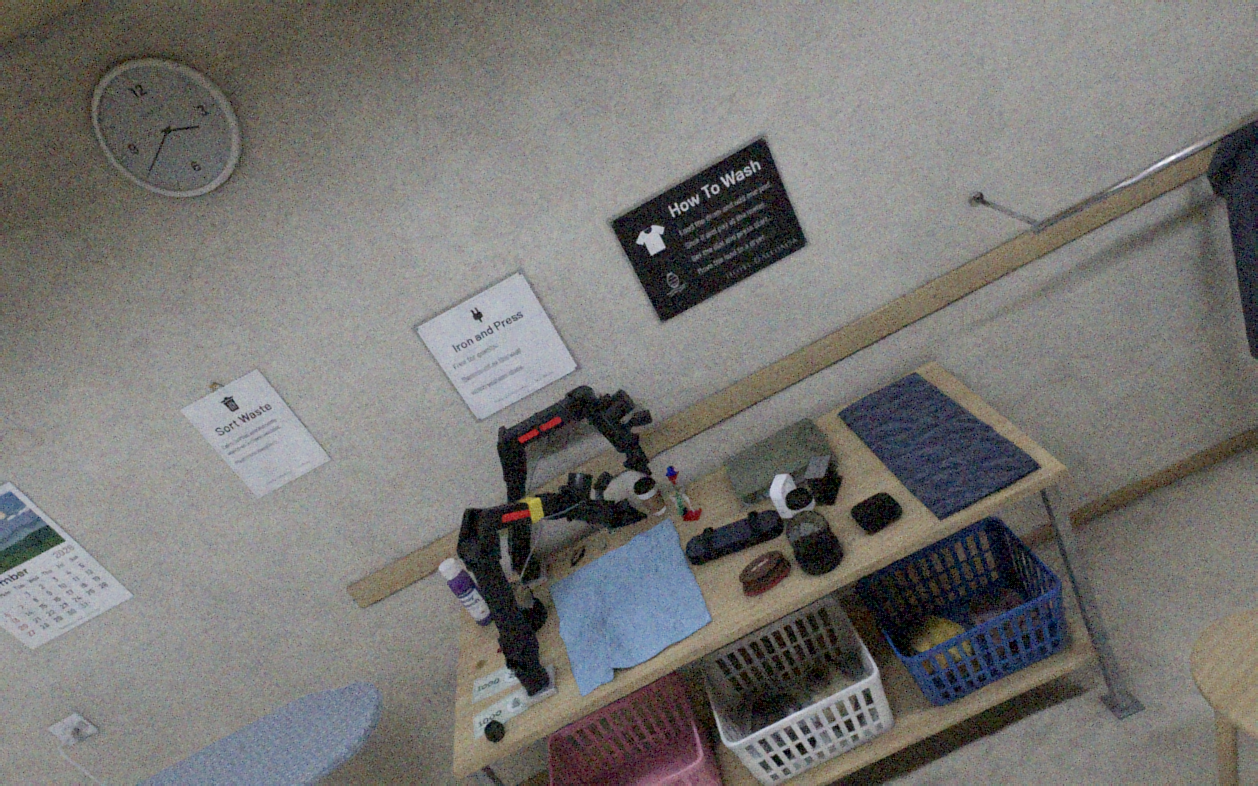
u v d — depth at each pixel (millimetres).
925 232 2217
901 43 2009
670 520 2308
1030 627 2101
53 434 2114
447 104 1922
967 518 1845
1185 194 2278
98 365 2058
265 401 2148
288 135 1903
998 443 1959
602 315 2184
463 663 2240
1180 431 2606
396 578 2414
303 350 2112
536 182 2020
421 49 1868
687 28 1927
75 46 1783
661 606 2049
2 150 1845
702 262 2156
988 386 2443
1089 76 2108
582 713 1923
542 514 2013
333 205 1978
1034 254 2273
